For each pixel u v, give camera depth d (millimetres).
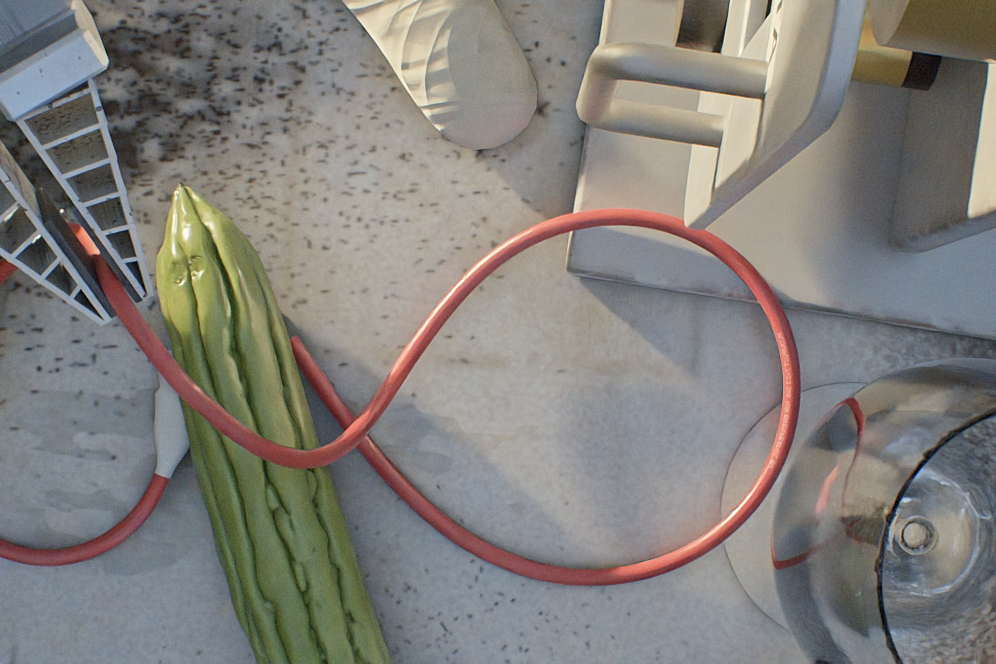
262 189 598
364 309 597
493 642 594
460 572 594
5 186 505
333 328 596
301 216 597
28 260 509
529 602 594
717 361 597
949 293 586
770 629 594
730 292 586
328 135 598
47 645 593
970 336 598
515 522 595
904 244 567
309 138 598
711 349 597
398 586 594
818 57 343
